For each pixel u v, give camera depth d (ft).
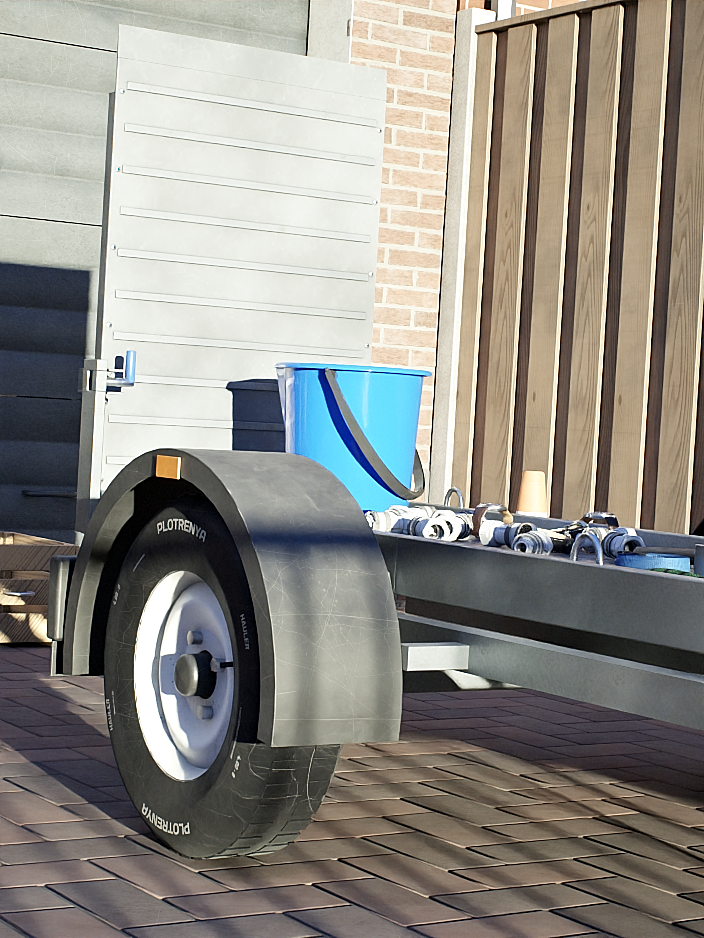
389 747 11.376
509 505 19.427
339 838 8.887
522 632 9.445
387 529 9.753
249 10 19.895
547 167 18.996
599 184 18.329
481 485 19.729
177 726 8.451
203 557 8.083
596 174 18.371
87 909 7.380
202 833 8.029
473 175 20.014
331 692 7.562
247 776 7.754
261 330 12.091
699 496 17.142
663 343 17.600
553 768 10.986
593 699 7.223
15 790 9.507
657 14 17.717
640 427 17.736
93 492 11.165
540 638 9.327
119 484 8.598
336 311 12.367
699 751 11.850
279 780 7.765
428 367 20.309
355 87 12.369
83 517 11.220
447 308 20.199
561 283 18.794
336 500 8.012
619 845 9.043
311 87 12.189
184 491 8.905
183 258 11.756
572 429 18.548
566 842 9.046
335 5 19.809
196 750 8.282
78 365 19.088
